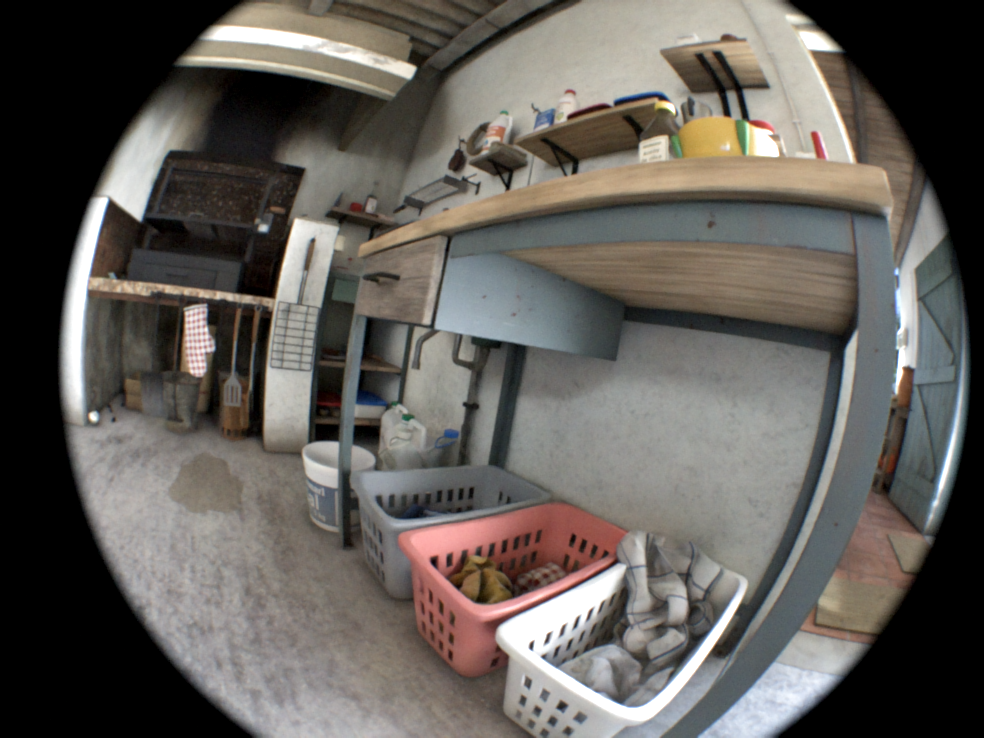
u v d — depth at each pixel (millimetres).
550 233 390
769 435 648
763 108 610
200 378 1295
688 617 561
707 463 756
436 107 2176
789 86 515
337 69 1018
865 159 1201
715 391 765
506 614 468
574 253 546
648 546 704
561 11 1261
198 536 597
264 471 1170
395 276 626
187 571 444
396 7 1313
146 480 645
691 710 176
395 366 1916
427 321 557
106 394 851
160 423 1081
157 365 1318
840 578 706
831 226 170
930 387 1071
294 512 978
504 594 627
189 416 1161
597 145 997
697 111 645
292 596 592
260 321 1827
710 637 375
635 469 900
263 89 1355
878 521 1117
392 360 2028
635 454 907
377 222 2095
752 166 204
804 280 342
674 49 603
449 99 2037
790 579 166
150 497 588
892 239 1852
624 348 967
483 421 1376
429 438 1404
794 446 595
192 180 1217
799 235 194
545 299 721
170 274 944
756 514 635
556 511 927
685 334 837
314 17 968
